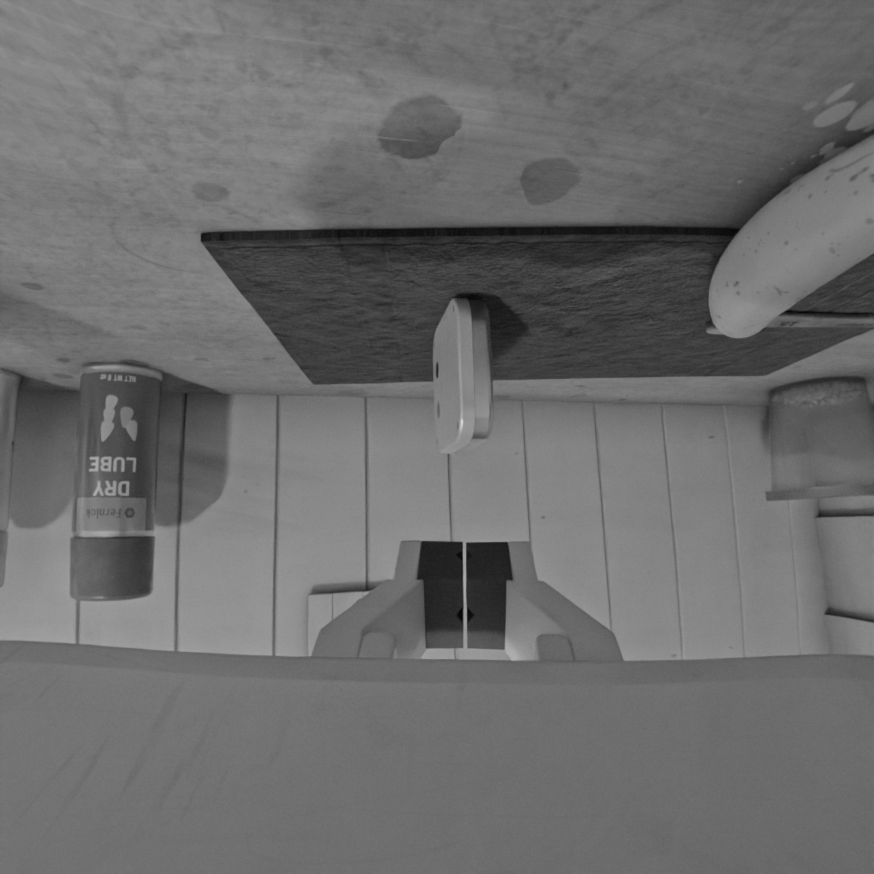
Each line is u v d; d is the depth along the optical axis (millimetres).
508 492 572
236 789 62
